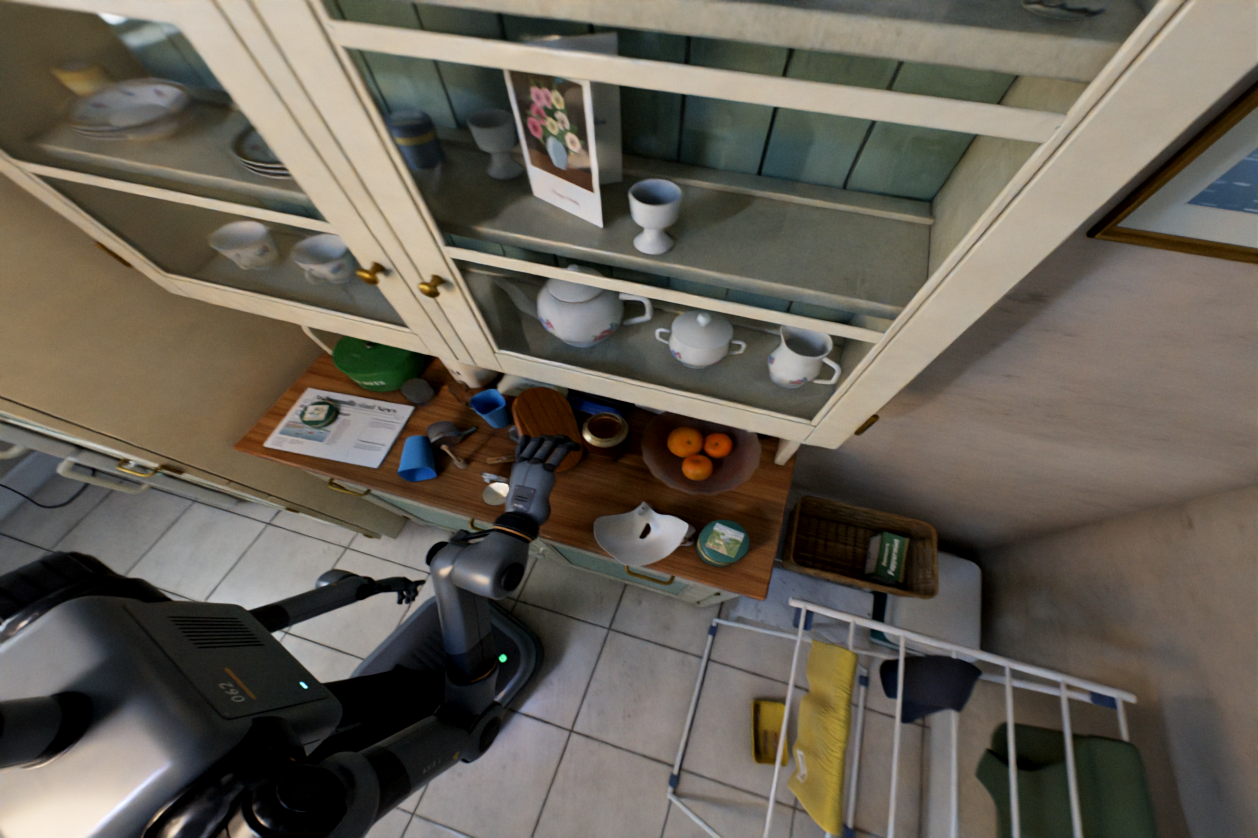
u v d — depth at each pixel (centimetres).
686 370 67.6
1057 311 62.4
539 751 140.2
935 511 133.9
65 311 70.4
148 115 56.6
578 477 95.3
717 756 139.9
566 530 89.3
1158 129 22.5
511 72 39.3
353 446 98.2
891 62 40.8
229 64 33.8
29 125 56.6
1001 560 140.6
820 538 126.2
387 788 52.1
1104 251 53.5
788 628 136.8
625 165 53.1
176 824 40.3
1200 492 90.3
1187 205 46.7
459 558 58.8
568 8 28.2
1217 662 80.8
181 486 154.6
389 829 130.5
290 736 49.2
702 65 45.1
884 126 45.5
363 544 173.6
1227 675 78.8
